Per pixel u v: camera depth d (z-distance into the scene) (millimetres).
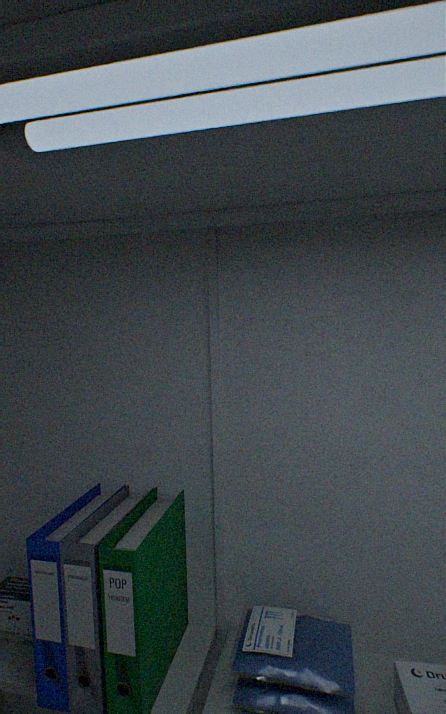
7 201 814
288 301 922
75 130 404
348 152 610
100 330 1039
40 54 327
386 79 335
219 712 812
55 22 320
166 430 1021
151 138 547
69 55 327
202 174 688
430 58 343
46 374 1088
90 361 1054
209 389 985
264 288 932
